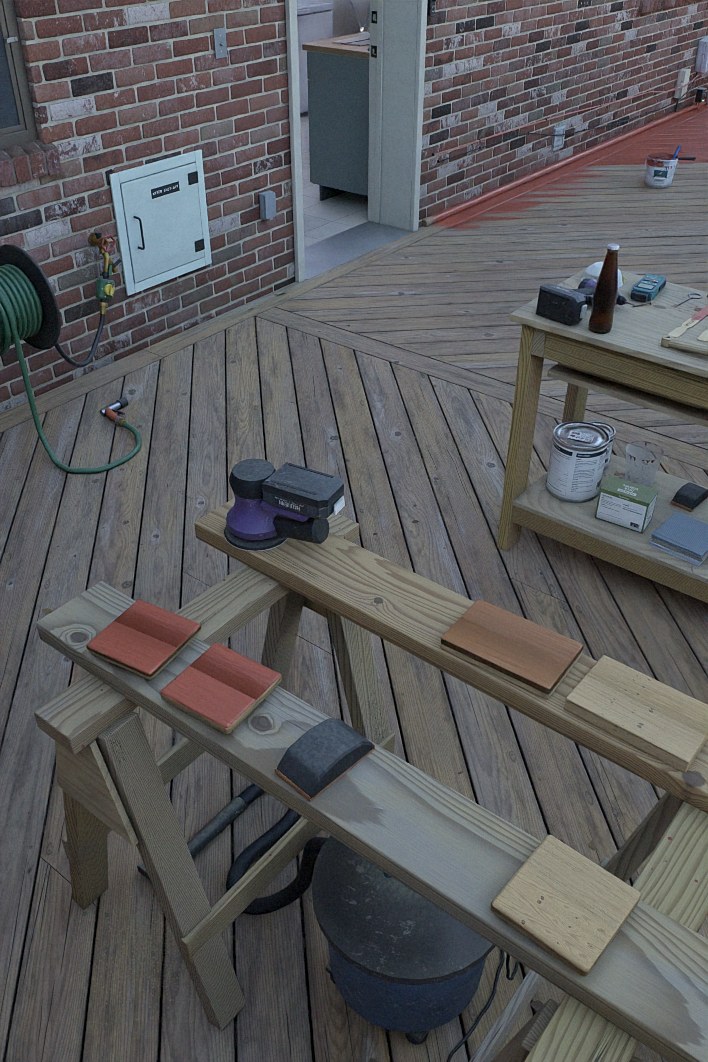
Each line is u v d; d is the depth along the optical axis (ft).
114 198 12.308
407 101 16.732
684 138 24.299
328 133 18.739
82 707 4.633
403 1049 5.669
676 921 3.564
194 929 5.350
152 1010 5.859
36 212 11.517
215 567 9.538
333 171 19.117
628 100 23.672
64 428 11.854
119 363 13.371
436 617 4.997
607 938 3.405
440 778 7.358
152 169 12.621
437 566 9.550
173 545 9.838
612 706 4.362
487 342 13.950
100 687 4.745
